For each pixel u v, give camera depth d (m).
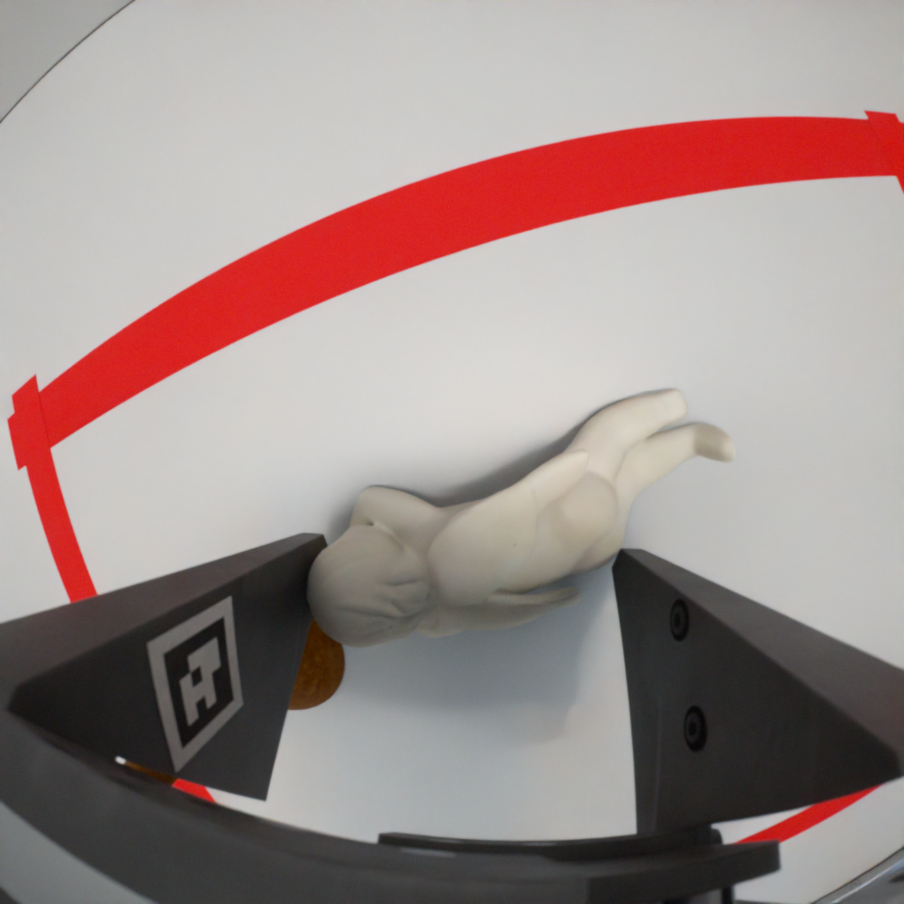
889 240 0.097
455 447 0.126
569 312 0.118
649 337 0.116
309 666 0.132
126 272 0.131
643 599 0.092
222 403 0.133
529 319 0.119
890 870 0.117
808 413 0.111
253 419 0.132
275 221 0.123
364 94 0.114
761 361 0.112
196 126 0.121
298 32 0.112
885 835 0.125
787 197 0.103
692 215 0.109
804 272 0.106
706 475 0.118
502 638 0.132
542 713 0.134
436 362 0.124
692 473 0.119
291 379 0.129
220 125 0.121
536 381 0.121
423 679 0.137
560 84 0.107
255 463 0.134
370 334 0.125
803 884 0.136
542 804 0.140
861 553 0.114
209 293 0.128
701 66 0.099
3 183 0.135
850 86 0.088
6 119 0.131
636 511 0.122
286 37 0.113
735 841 0.134
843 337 0.106
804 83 0.092
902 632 0.114
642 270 0.113
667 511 0.121
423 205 0.118
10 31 0.082
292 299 0.126
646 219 0.111
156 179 0.126
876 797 0.123
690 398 0.116
